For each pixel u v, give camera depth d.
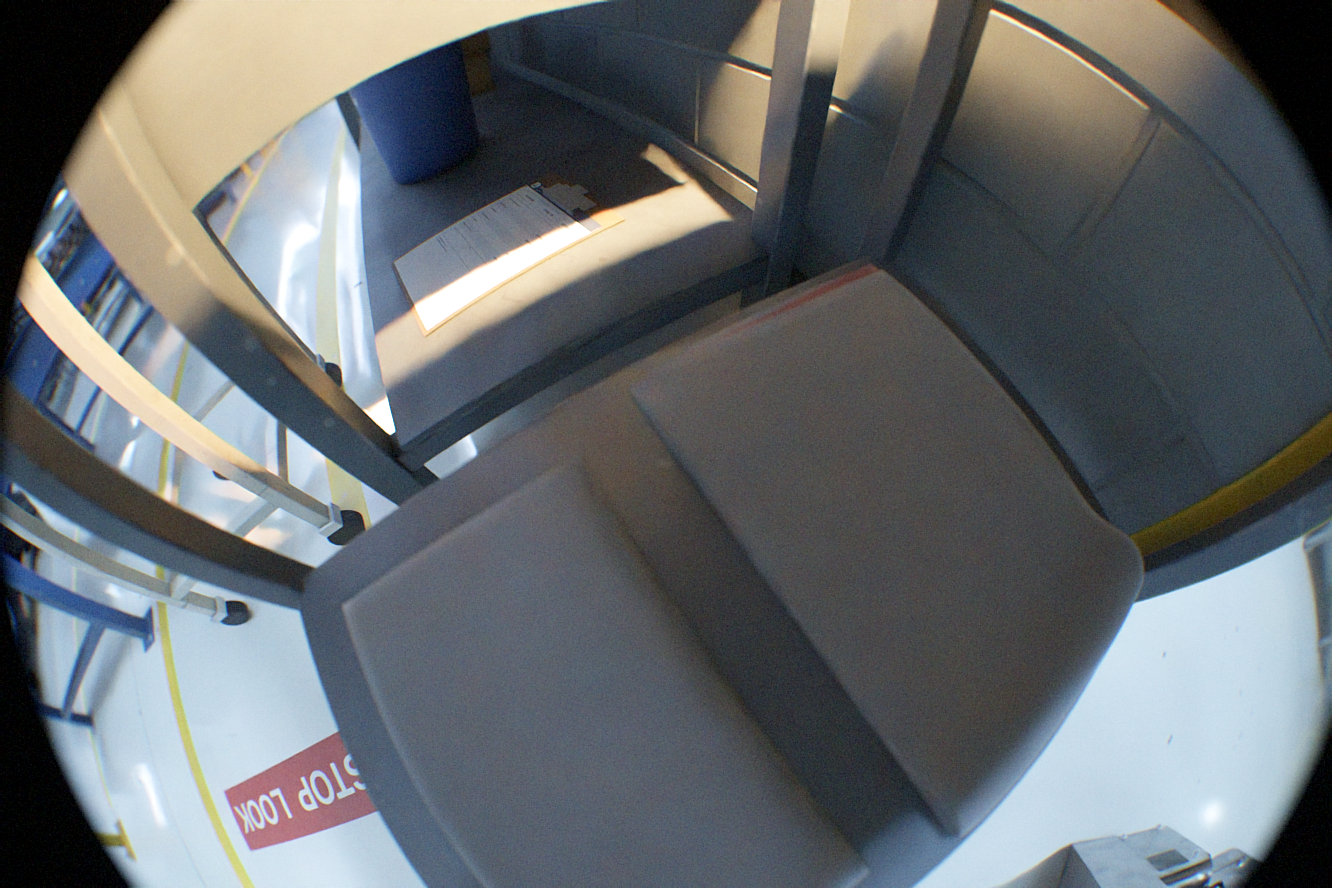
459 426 0.452
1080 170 0.203
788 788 0.228
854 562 0.281
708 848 0.209
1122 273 0.221
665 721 0.246
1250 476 0.144
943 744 0.218
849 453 0.316
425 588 0.275
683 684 0.257
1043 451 0.314
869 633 0.264
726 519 0.299
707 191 0.592
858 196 0.457
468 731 0.236
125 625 0.333
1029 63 0.170
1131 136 0.136
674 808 0.221
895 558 0.283
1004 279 0.350
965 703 0.230
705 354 0.343
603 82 0.737
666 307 0.509
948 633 0.260
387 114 0.483
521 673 0.255
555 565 0.285
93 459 0.069
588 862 0.203
